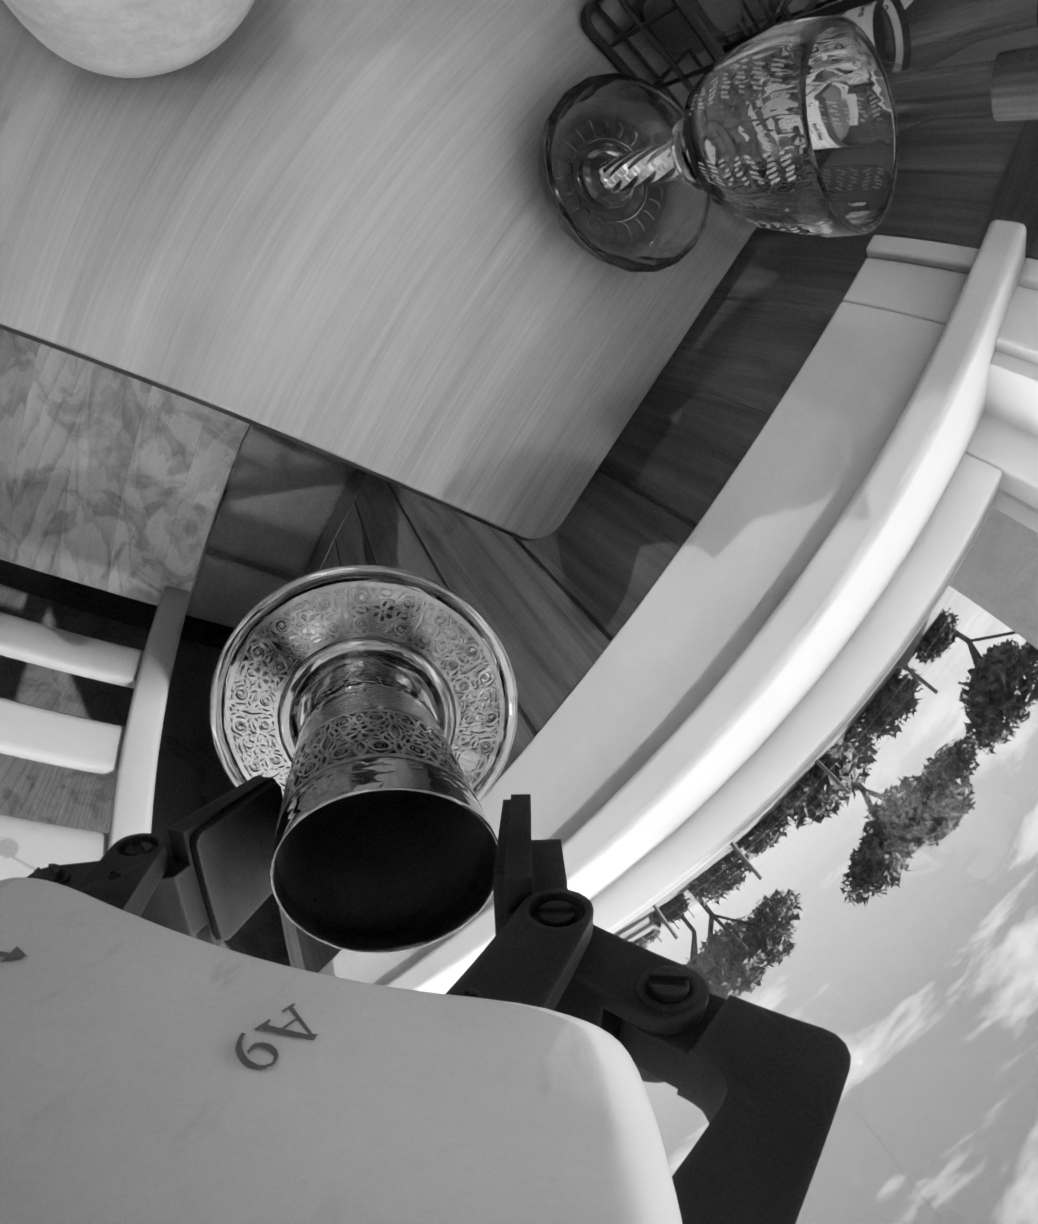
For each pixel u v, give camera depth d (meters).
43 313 0.094
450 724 0.176
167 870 0.062
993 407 0.163
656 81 0.135
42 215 0.073
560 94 0.133
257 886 0.085
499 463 0.244
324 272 0.149
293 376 0.169
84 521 0.344
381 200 0.140
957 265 0.145
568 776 0.275
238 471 0.785
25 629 0.271
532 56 0.116
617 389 0.250
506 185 0.156
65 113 0.056
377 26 0.087
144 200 0.094
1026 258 0.111
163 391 0.331
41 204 0.071
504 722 0.188
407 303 0.173
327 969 0.437
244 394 0.162
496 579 0.410
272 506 0.862
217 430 0.382
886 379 0.183
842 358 0.205
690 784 0.203
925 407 0.142
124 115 0.069
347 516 0.848
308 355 0.167
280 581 0.964
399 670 0.168
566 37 0.113
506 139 0.141
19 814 0.318
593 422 0.257
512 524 0.272
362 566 0.153
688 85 0.122
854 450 0.193
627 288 0.214
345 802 0.144
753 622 0.216
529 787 0.296
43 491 0.301
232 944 0.408
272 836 0.096
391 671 0.167
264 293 0.142
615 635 0.294
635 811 0.202
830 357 0.211
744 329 0.276
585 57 0.122
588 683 0.287
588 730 0.275
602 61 0.125
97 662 0.317
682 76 0.118
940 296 0.158
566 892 0.064
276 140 0.105
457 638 0.173
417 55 0.102
